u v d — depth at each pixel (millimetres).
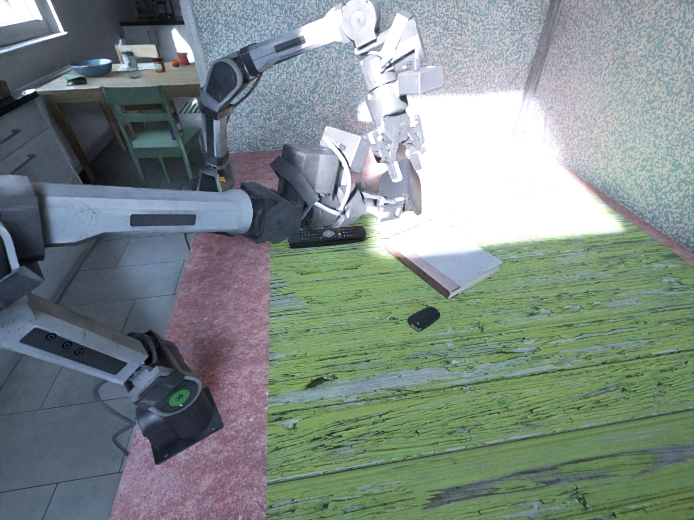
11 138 1619
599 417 547
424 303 736
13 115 1646
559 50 1215
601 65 1060
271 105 1265
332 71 1226
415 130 708
